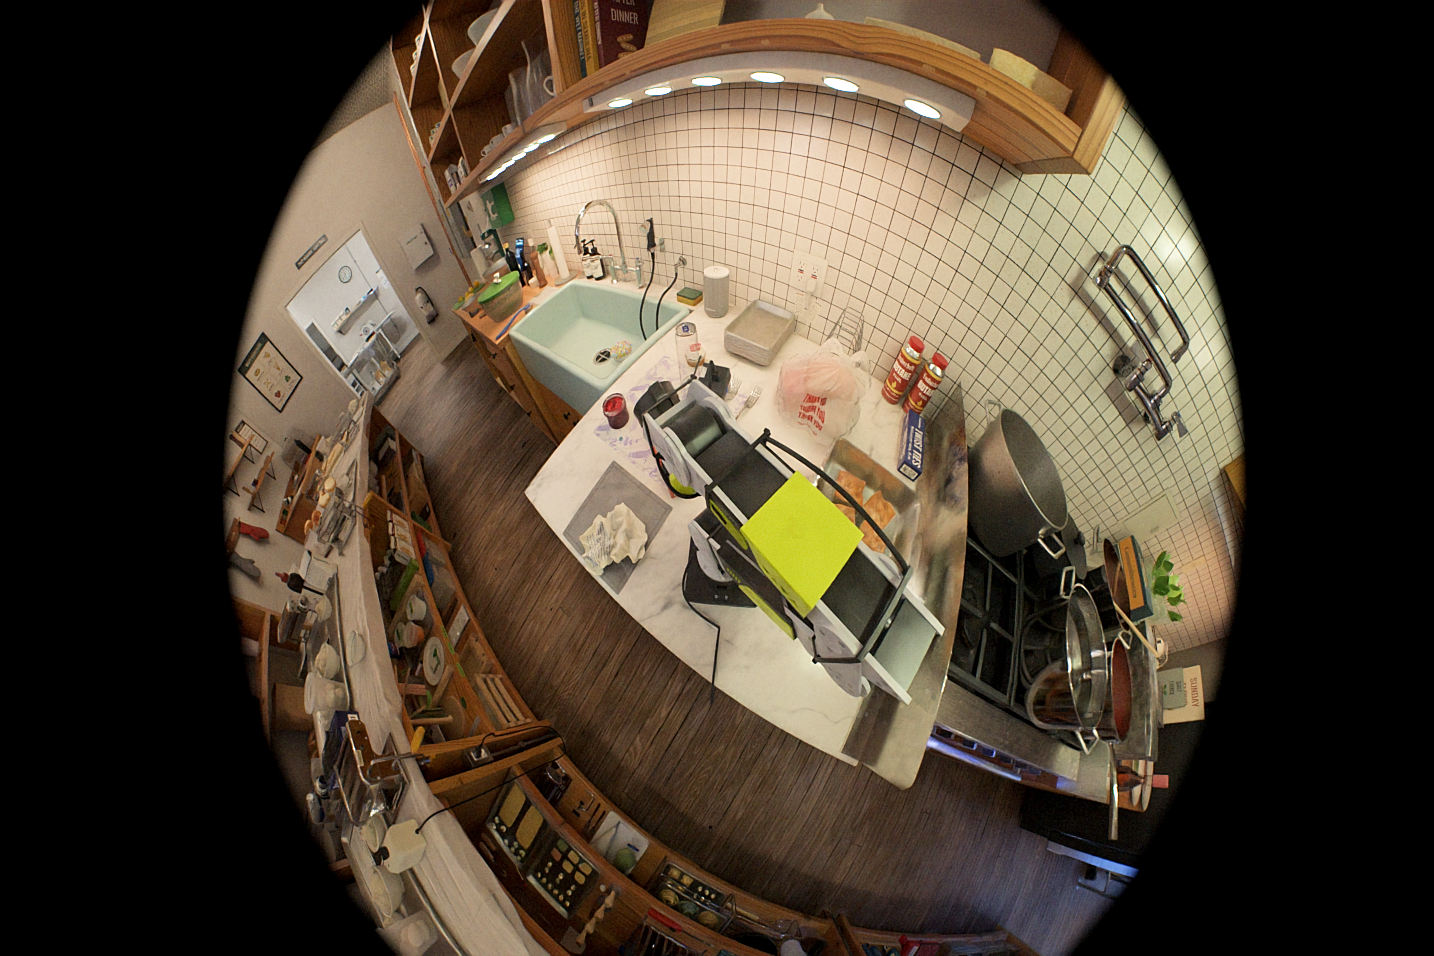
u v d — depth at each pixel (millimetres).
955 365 580
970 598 436
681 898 517
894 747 297
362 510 498
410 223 1043
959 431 527
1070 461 421
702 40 159
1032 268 275
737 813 890
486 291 843
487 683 820
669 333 832
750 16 181
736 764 1008
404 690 376
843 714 400
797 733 388
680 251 841
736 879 710
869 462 571
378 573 707
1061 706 199
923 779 898
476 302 1092
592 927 291
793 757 1024
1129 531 284
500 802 479
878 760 311
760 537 196
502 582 1282
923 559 511
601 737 1007
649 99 412
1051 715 218
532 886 341
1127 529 290
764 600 268
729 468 225
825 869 720
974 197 278
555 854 440
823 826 843
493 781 470
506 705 858
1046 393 403
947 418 622
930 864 625
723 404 261
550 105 276
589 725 1025
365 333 1731
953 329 521
